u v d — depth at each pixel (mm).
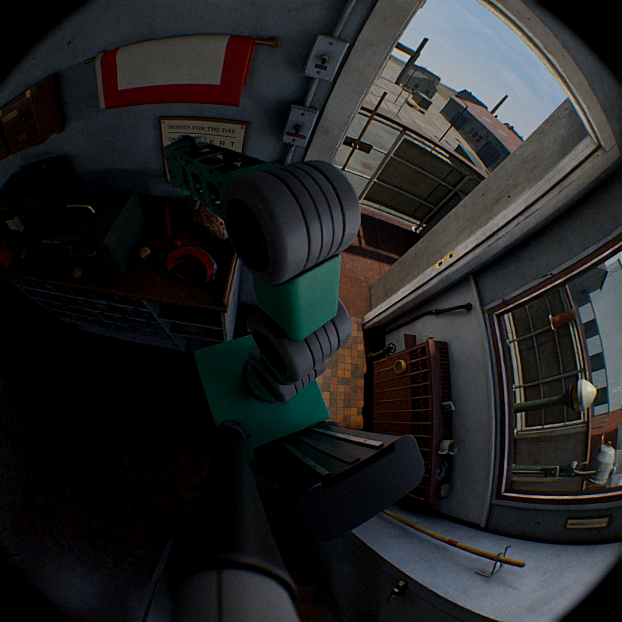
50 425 891
